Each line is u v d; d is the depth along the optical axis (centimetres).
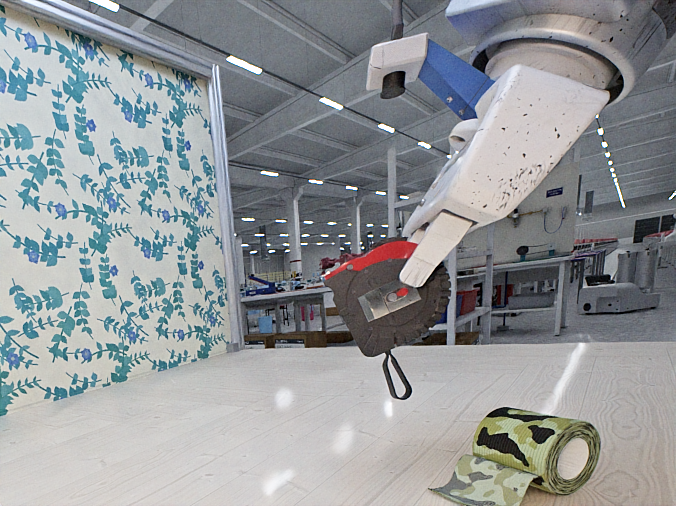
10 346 82.5
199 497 36.8
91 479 44.2
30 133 82.0
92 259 93.6
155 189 104.4
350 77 1354.1
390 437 44.1
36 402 87.2
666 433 36.3
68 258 89.6
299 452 43.5
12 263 81.6
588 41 23.5
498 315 627.8
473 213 24.7
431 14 1164.2
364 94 1331.1
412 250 31.3
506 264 465.8
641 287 508.8
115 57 93.7
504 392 53.3
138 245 102.1
